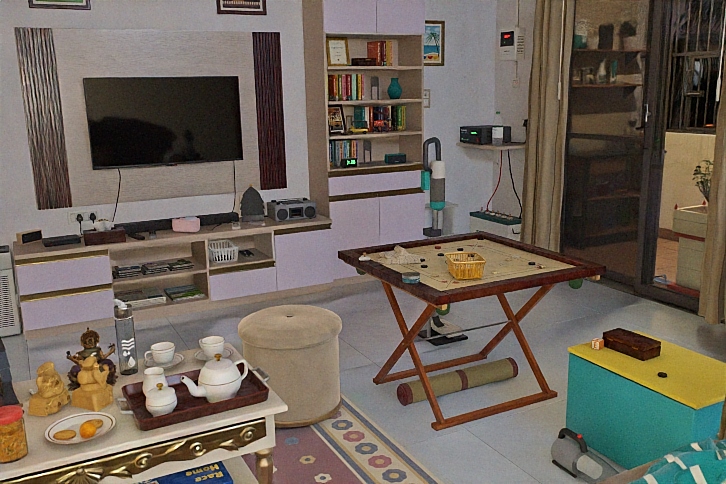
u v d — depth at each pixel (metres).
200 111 4.498
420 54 4.894
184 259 4.605
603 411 2.535
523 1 5.224
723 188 3.700
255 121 4.754
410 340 2.980
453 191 5.661
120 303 2.305
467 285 2.740
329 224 4.710
